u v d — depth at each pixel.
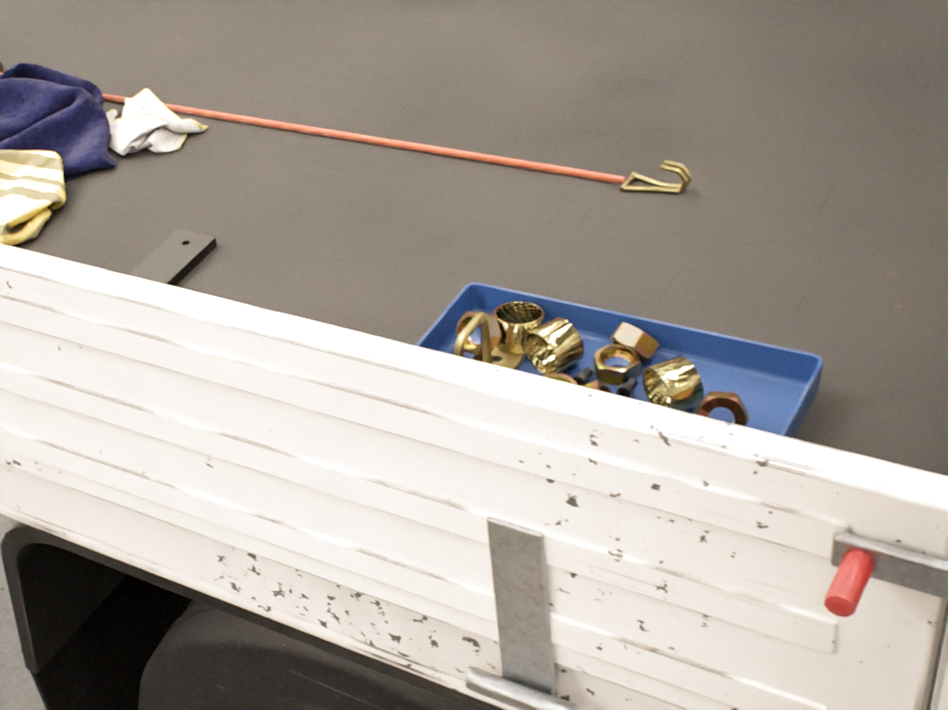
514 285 1.354
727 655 0.882
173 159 1.672
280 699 1.450
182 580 1.311
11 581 1.592
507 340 1.252
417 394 0.896
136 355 1.041
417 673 1.182
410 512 0.971
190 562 1.215
